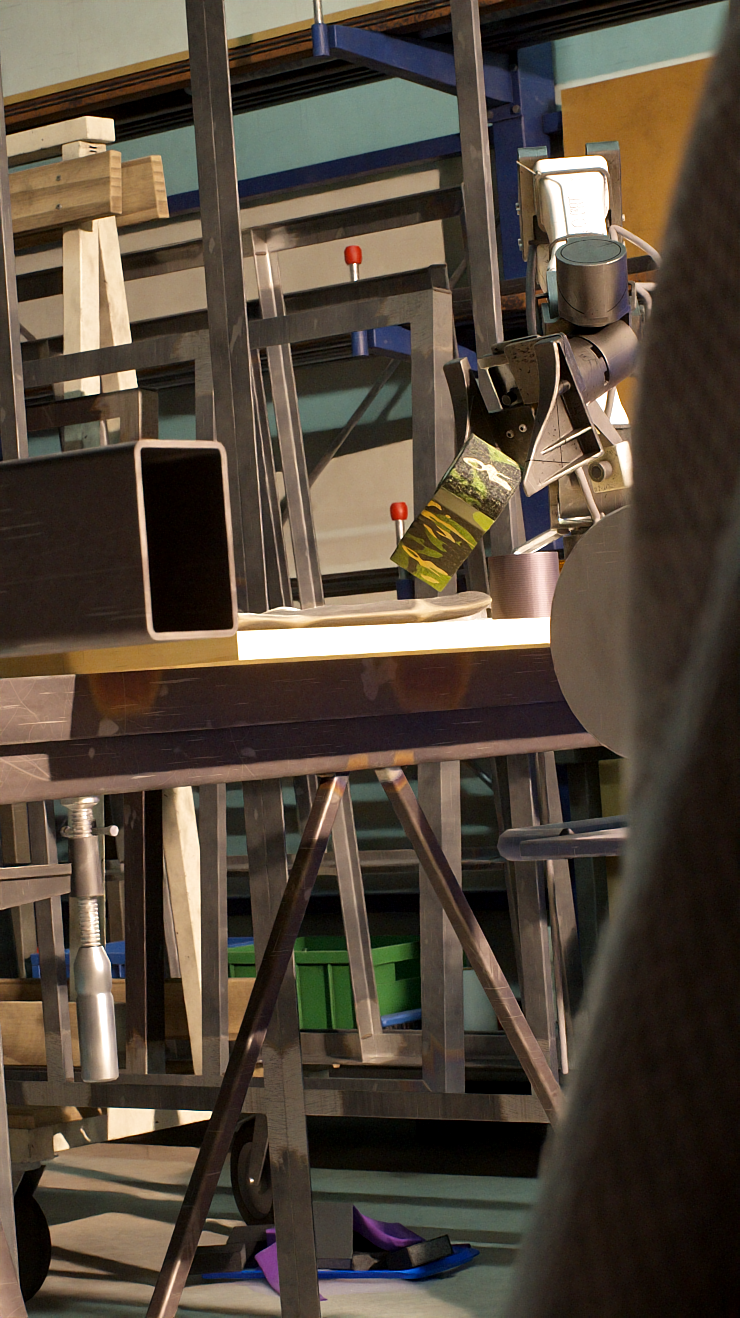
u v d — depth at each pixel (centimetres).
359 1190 569.1
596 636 214.2
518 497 463.1
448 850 428.8
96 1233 542.3
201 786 456.5
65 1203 579.0
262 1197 521.2
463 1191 559.1
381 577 631.7
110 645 149.4
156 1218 553.9
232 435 383.7
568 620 215.6
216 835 454.2
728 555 38.1
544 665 266.7
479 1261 488.5
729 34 44.8
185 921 502.5
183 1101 392.9
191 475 151.1
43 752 225.6
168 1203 570.2
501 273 680.7
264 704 240.3
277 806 381.3
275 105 695.2
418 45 635.1
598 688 214.2
